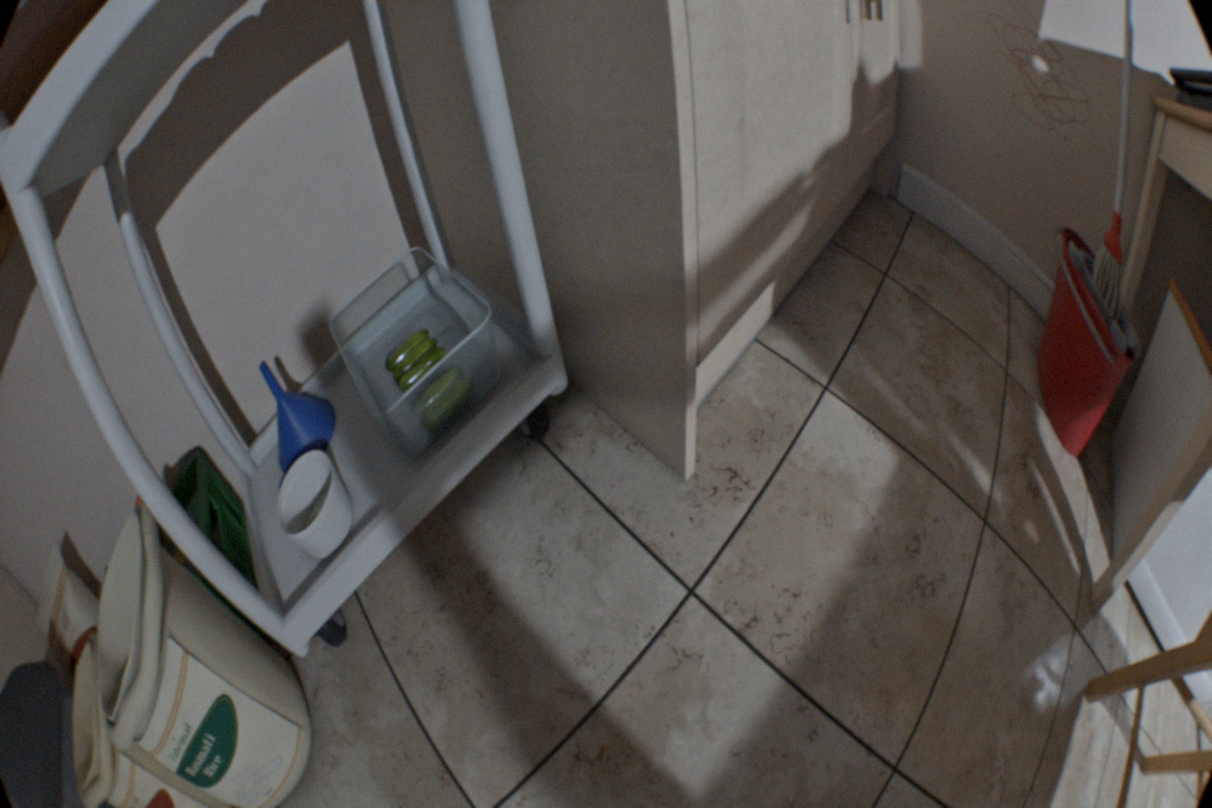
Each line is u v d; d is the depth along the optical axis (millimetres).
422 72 522
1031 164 476
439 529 583
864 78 543
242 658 323
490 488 609
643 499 569
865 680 391
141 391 385
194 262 429
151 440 427
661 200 349
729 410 624
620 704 435
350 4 449
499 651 483
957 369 595
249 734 282
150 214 304
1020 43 309
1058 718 203
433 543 572
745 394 635
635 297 451
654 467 593
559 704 442
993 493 460
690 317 412
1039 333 599
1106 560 268
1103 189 246
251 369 598
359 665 479
